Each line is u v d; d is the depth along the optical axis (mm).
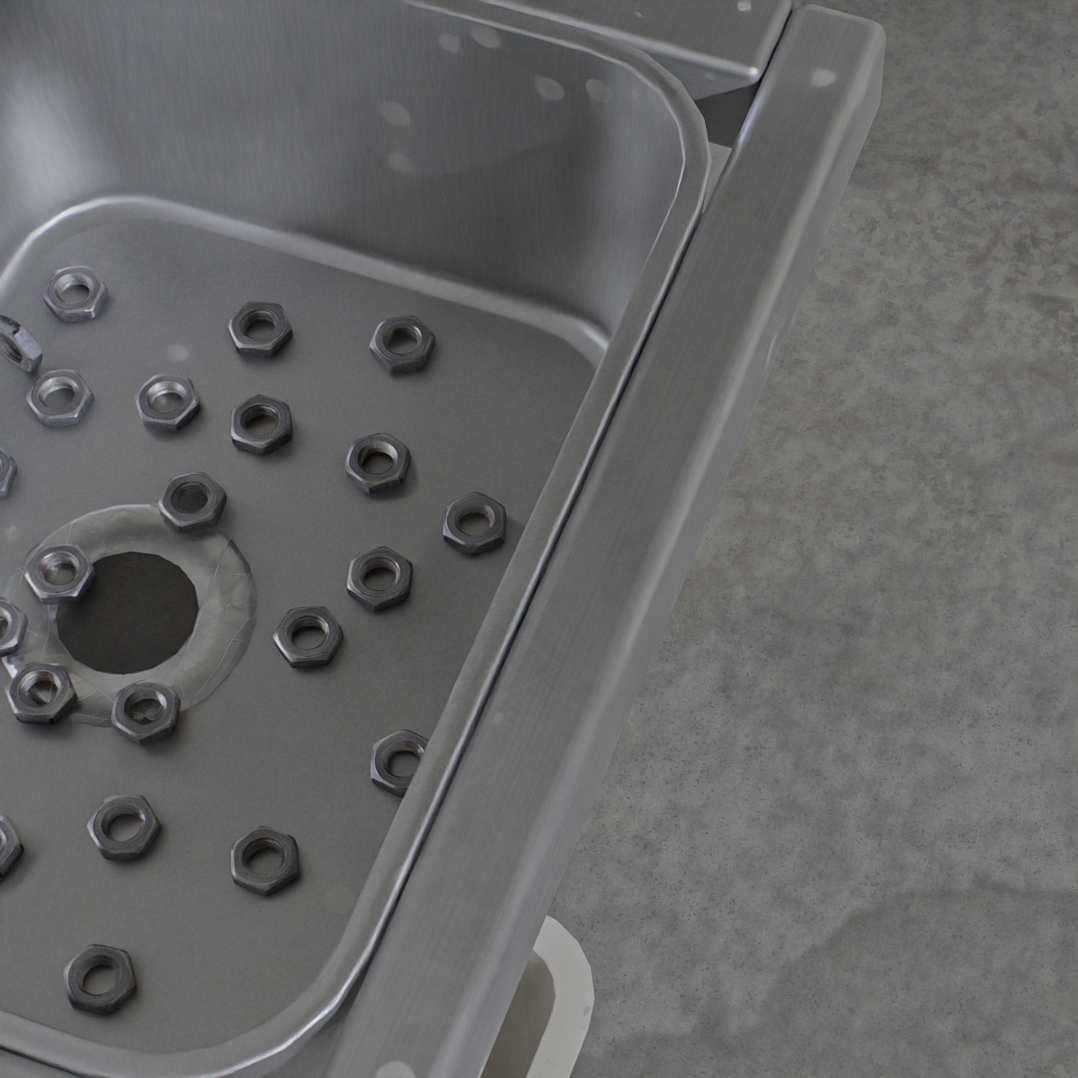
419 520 846
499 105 815
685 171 760
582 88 797
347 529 844
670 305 739
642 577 694
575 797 671
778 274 745
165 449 859
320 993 633
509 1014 1321
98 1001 757
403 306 889
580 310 880
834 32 789
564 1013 1228
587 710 674
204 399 869
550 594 691
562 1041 1221
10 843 781
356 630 826
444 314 887
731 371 728
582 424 716
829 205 782
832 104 775
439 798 663
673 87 776
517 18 789
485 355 879
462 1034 631
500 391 872
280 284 893
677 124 770
